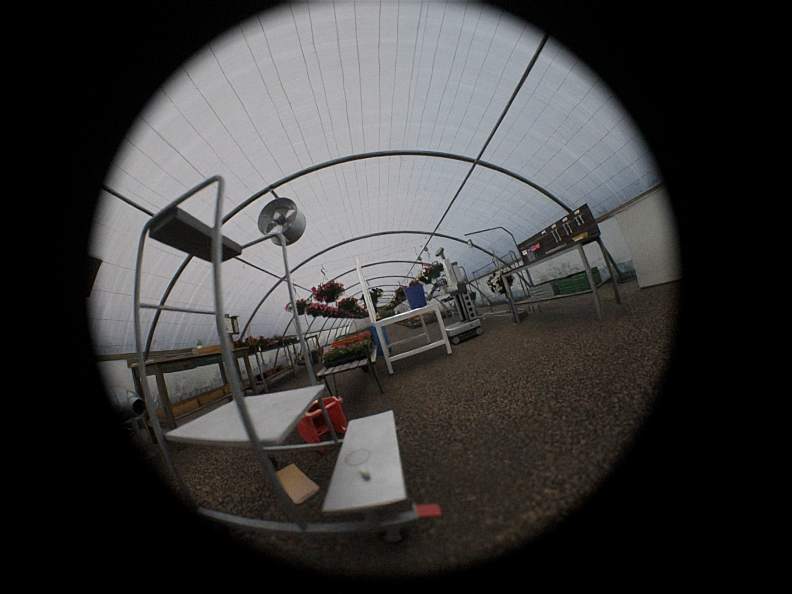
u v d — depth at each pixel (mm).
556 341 1294
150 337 1251
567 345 1121
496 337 2253
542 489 292
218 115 741
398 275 7644
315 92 949
